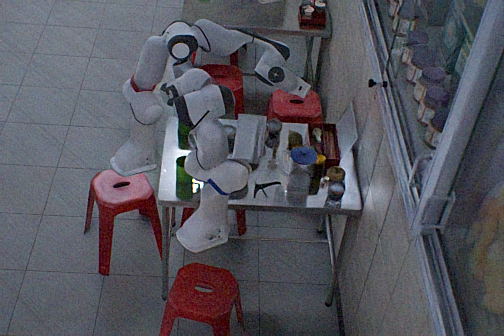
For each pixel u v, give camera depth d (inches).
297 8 173.02
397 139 66.99
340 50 156.34
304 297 143.95
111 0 226.00
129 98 117.54
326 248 154.49
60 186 161.51
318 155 125.95
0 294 137.91
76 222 153.72
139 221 155.58
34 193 159.15
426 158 56.83
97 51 203.70
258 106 190.84
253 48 212.27
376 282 111.48
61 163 167.24
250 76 201.10
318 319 140.17
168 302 119.84
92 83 191.97
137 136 121.19
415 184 58.93
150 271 145.43
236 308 133.95
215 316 117.54
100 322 135.14
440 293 54.02
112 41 208.32
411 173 58.04
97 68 197.41
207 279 122.97
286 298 143.35
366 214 121.34
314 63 196.21
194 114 96.25
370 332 113.50
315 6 174.55
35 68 194.82
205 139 97.04
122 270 144.98
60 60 198.74
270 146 132.85
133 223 154.98
